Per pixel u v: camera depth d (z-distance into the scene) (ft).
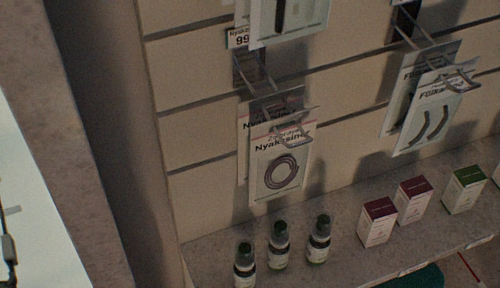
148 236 2.576
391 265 2.536
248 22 1.535
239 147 1.908
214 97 1.959
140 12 1.588
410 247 2.593
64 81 1.200
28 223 1.906
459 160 2.907
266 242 2.599
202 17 1.686
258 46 1.475
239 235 2.620
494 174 2.796
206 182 2.315
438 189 2.794
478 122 2.860
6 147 1.623
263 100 1.768
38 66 1.147
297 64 2.005
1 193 1.751
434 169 2.869
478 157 2.921
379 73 2.233
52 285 2.240
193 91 1.900
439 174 2.851
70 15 1.592
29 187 1.780
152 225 2.523
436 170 2.866
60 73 1.181
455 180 2.574
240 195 2.488
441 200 2.736
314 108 1.733
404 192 2.509
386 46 2.126
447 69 1.862
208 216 2.512
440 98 1.987
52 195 1.451
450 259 3.504
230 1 1.586
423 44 2.207
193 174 2.240
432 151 2.896
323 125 2.341
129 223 2.443
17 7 1.035
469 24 2.226
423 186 2.506
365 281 2.486
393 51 2.165
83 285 2.331
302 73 2.048
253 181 1.914
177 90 1.867
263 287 2.463
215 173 2.294
